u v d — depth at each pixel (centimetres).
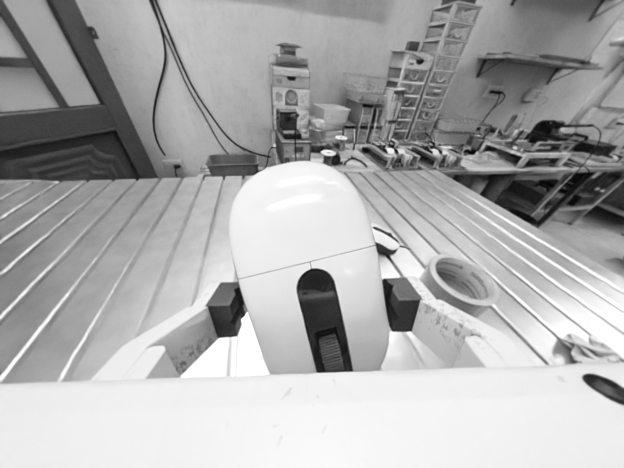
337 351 7.1
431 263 30.3
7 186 46.2
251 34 101.9
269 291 6.8
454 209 53.5
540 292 33.7
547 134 124.2
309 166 8.4
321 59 114.0
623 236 202.5
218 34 99.6
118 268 31.1
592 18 127.1
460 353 6.0
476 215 51.8
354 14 104.8
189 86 110.1
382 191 58.4
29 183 48.0
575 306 32.0
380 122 120.3
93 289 28.1
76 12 74.9
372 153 102.1
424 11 109.6
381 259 36.9
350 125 114.1
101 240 35.4
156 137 120.7
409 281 8.6
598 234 202.1
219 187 53.2
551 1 118.1
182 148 128.9
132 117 113.8
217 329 8.0
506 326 28.4
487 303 25.5
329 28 106.3
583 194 188.3
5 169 72.0
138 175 110.7
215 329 8.0
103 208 42.5
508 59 118.4
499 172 103.8
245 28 100.2
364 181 62.8
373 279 7.4
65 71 78.3
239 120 125.3
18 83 69.8
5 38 65.2
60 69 77.1
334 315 7.1
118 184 50.5
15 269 29.7
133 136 102.5
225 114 121.8
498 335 5.9
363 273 7.2
